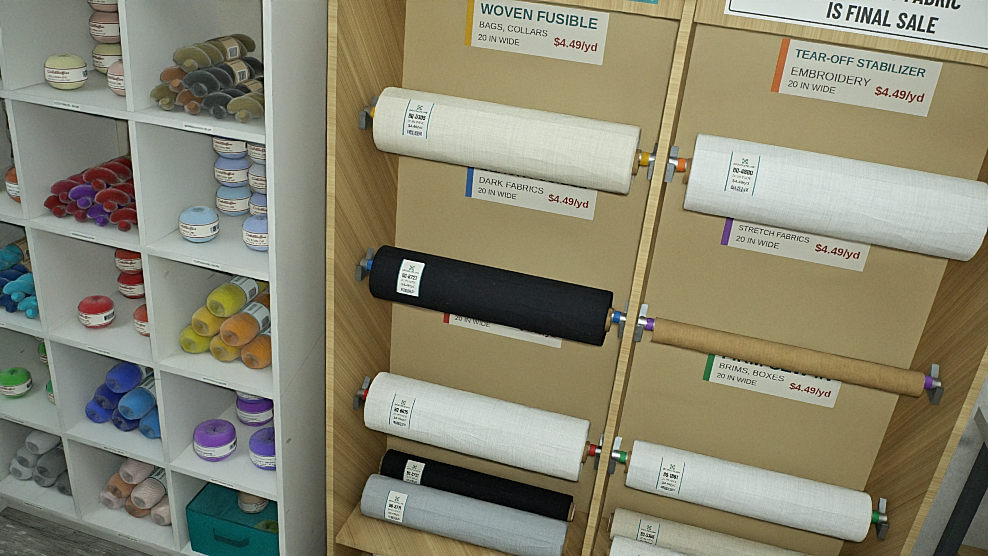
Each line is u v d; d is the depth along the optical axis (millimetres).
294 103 1608
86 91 1732
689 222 1743
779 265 1726
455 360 2050
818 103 1576
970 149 1532
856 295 1706
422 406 1824
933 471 1466
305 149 1694
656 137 1690
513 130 1504
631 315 1499
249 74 1716
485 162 1545
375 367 2004
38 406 2157
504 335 1981
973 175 1548
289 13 1516
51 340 1947
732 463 1737
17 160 1755
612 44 1639
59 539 2251
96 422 2106
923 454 1538
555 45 1670
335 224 1599
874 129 1566
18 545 2212
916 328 1698
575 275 1866
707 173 1424
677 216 1745
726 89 1613
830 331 1753
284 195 1646
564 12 1639
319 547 2245
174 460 2021
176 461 2018
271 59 1490
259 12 1806
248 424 2164
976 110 1502
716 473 1709
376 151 1729
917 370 1679
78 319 2016
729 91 1613
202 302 2010
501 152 1517
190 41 1750
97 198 1763
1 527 2264
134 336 1971
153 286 1801
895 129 1555
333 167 1545
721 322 1814
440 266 1695
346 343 1784
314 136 1722
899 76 1516
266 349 1871
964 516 1792
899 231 1371
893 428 1759
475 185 1844
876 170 1384
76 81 1716
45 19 1738
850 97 1555
